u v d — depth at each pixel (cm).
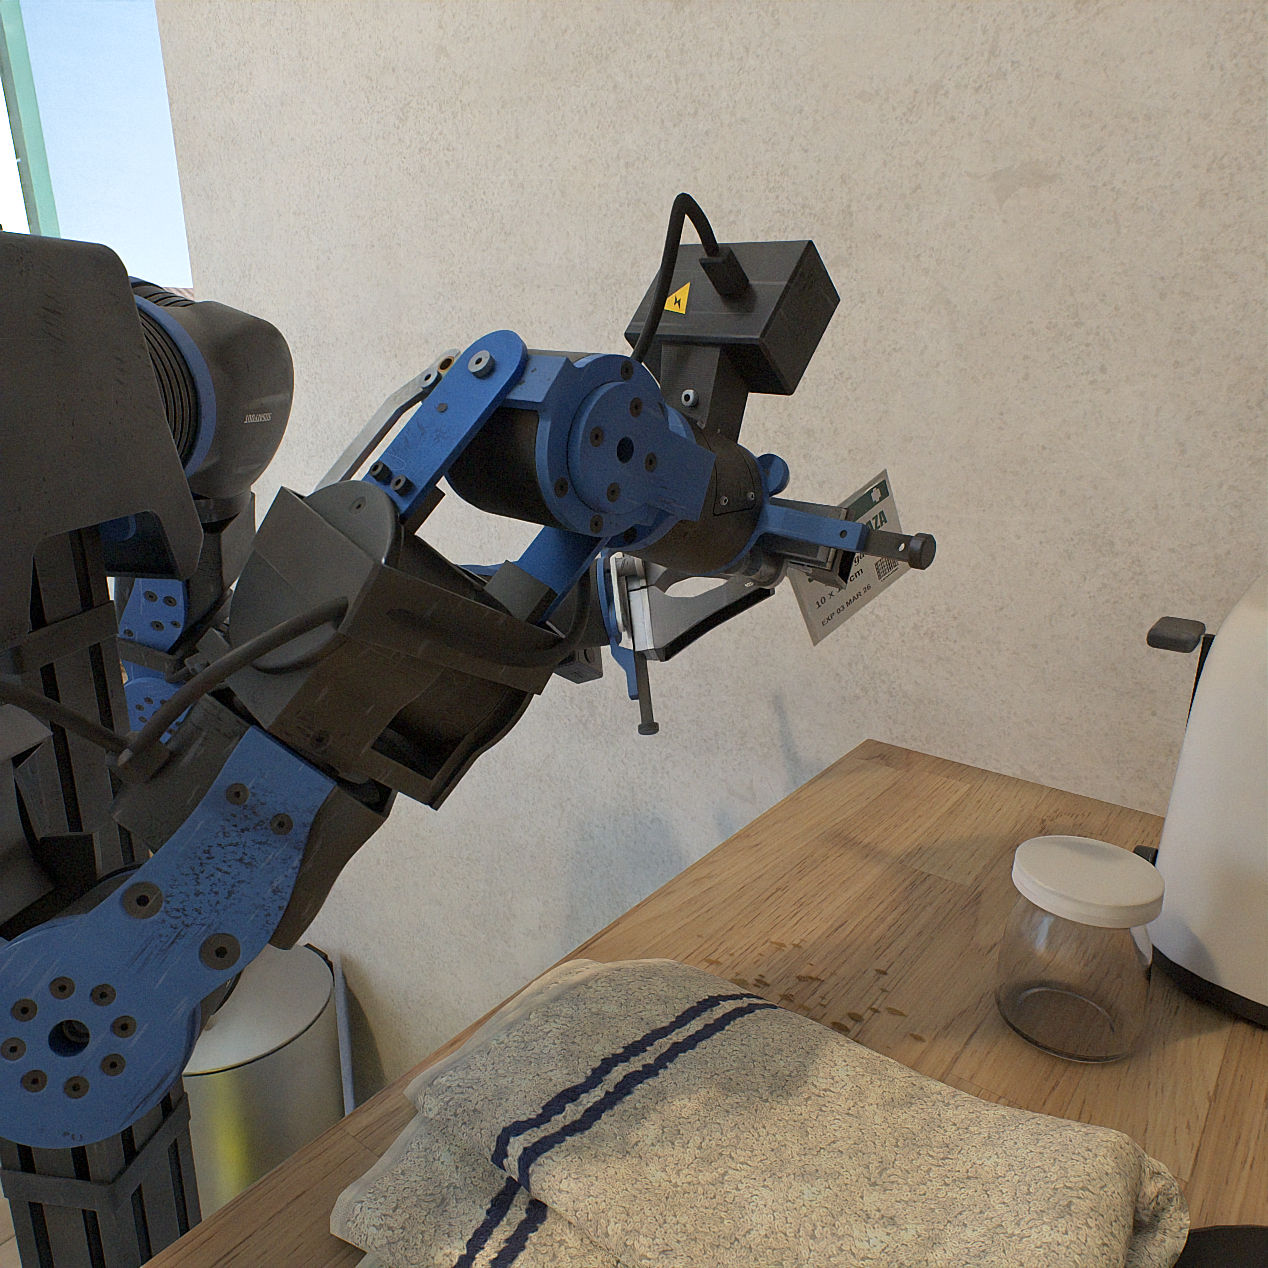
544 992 43.8
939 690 73.1
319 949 139.6
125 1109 26.9
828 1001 47.2
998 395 65.7
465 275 92.5
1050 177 60.9
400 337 99.9
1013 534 67.2
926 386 68.4
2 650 38.1
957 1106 36.2
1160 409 60.2
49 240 39.3
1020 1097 41.6
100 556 46.2
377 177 96.5
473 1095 37.3
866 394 71.2
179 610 61.3
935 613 71.9
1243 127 54.8
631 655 60.7
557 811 102.2
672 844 93.3
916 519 71.1
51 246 39.2
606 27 77.3
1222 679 44.5
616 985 43.2
